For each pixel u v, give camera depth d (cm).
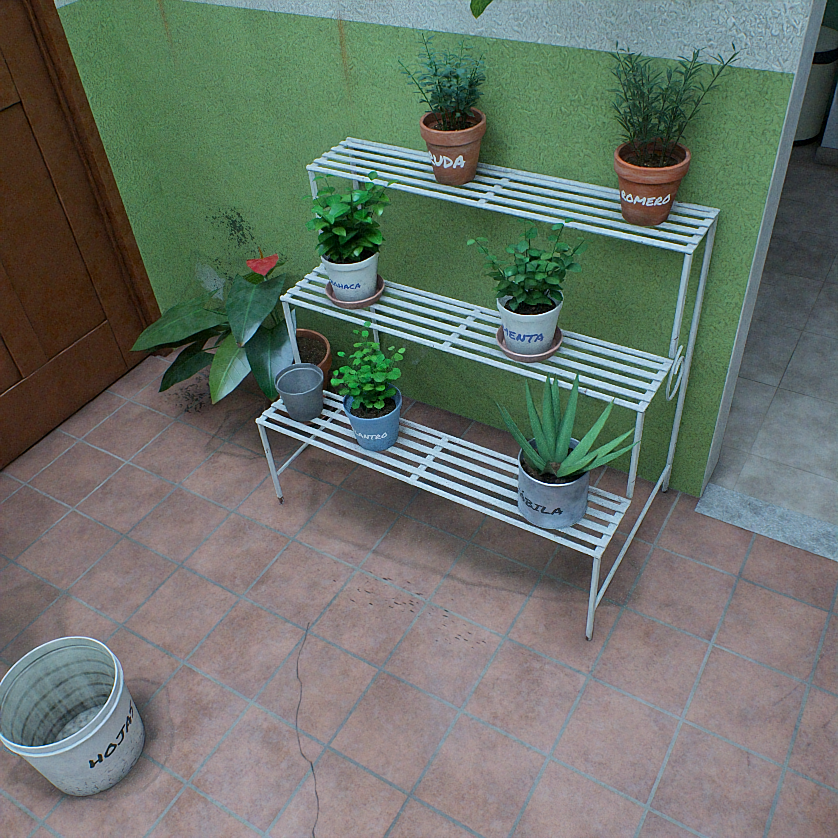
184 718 175.6
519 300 157.8
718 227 163.7
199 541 211.8
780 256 289.4
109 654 163.2
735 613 184.7
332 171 184.1
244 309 198.9
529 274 154.6
